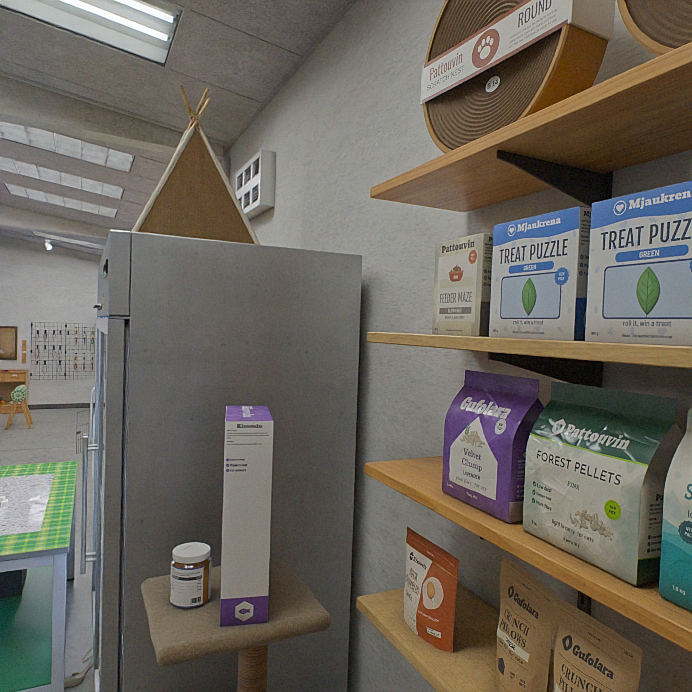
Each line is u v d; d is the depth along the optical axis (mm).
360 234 2008
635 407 770
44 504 2930
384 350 1836
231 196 2263
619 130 829
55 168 5108
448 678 1040
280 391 1751
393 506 1767
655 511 711
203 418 1645
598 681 786
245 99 3054
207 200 2221
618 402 796
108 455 1533
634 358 677
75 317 11117
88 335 11239
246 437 1220
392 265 1797
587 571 754
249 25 2342
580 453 794
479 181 1136
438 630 1134
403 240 1737
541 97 920
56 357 10998
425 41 1642
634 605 672
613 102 731
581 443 801
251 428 1222
